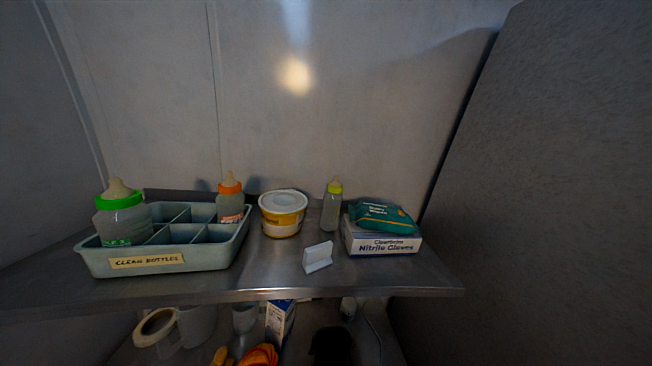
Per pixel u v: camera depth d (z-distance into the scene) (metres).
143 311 0.671
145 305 0.300
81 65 0.420
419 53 0.499
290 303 0.528
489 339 0.420
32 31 0.369
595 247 0.293
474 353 0.450
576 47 0.337
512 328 0.381
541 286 0.344
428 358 0.584
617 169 0.282
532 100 0.382
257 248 0.410
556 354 0.326
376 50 0.481
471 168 0.488
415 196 0.670
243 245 0.413
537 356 0.347
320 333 0.547
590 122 0.309
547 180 0.346
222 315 0.636
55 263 0.332
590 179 0.302
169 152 0.503
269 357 0.478
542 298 0.342
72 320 0.477
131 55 0.424
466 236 0.484
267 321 0.549
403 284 0.381
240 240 0.395
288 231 0.450
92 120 0.452
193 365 0.524
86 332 0.512
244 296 0.325
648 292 0.257
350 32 0.460
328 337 0.528
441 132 0.591
